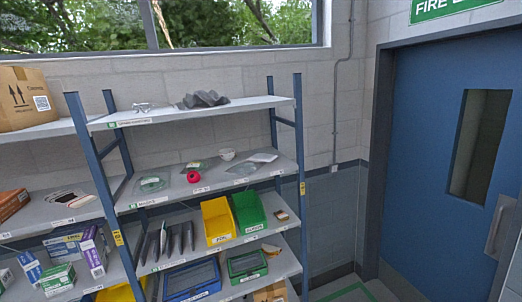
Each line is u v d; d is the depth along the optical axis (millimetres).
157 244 1074
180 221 1319
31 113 828
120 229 908
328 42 1508
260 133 1474
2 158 1048
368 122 1685
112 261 1055
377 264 2060
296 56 1423
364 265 2027
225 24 5955
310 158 1667
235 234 1133
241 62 1314
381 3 1405
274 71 1398
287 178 1641
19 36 5374
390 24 1371
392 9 1342
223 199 1319
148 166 1283
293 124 1121
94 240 940
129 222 1327
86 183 1129
